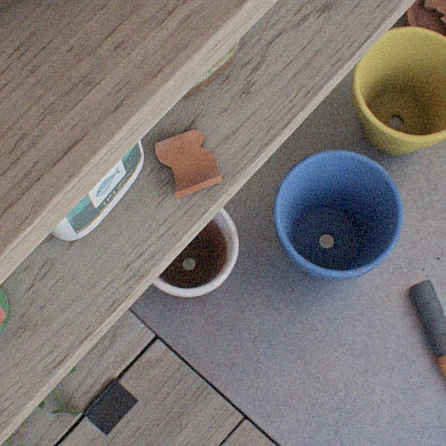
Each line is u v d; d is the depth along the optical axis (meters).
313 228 1.038
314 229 1.037
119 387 0.997
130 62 0.314
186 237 0.599
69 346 0.579
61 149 0.306
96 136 0.307
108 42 0.316
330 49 0.633
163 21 0.318
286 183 0.937
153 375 1.001
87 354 1.007
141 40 0.316
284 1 0.643
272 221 1.047
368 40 0.635
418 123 1.071
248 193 1.056
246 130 0.617
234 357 1.007
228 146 0.614
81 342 0.580
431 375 1.001
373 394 0.996
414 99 1.077
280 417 0.989
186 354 1.007
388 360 1.005
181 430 0.986
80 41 0.316
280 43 0.634
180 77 0.315
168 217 0.601
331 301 1.023
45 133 0.307
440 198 1.054
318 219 1.041
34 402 0.574
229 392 0.996
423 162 1.066
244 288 1.027
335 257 1.029
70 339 0.580
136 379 1.000
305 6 0.642
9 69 0.313
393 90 1.076
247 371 1.003
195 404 0.993
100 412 0.989
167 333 1.014
